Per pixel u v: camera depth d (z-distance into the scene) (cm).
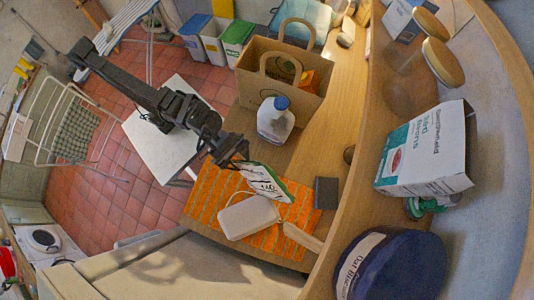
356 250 21.8
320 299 22.6
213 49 155.6
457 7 20.4
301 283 56.3
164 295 25.4
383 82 32.1
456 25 23.0
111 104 171.9
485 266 8.8
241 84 57.2
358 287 16.0
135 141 79.1
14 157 81.6
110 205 145.7
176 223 145.4
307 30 55.1
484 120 17.1
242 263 59.5
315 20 56.7
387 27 36.5
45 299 7.8
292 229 53.4
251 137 70.4
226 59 177.3
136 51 190.9
